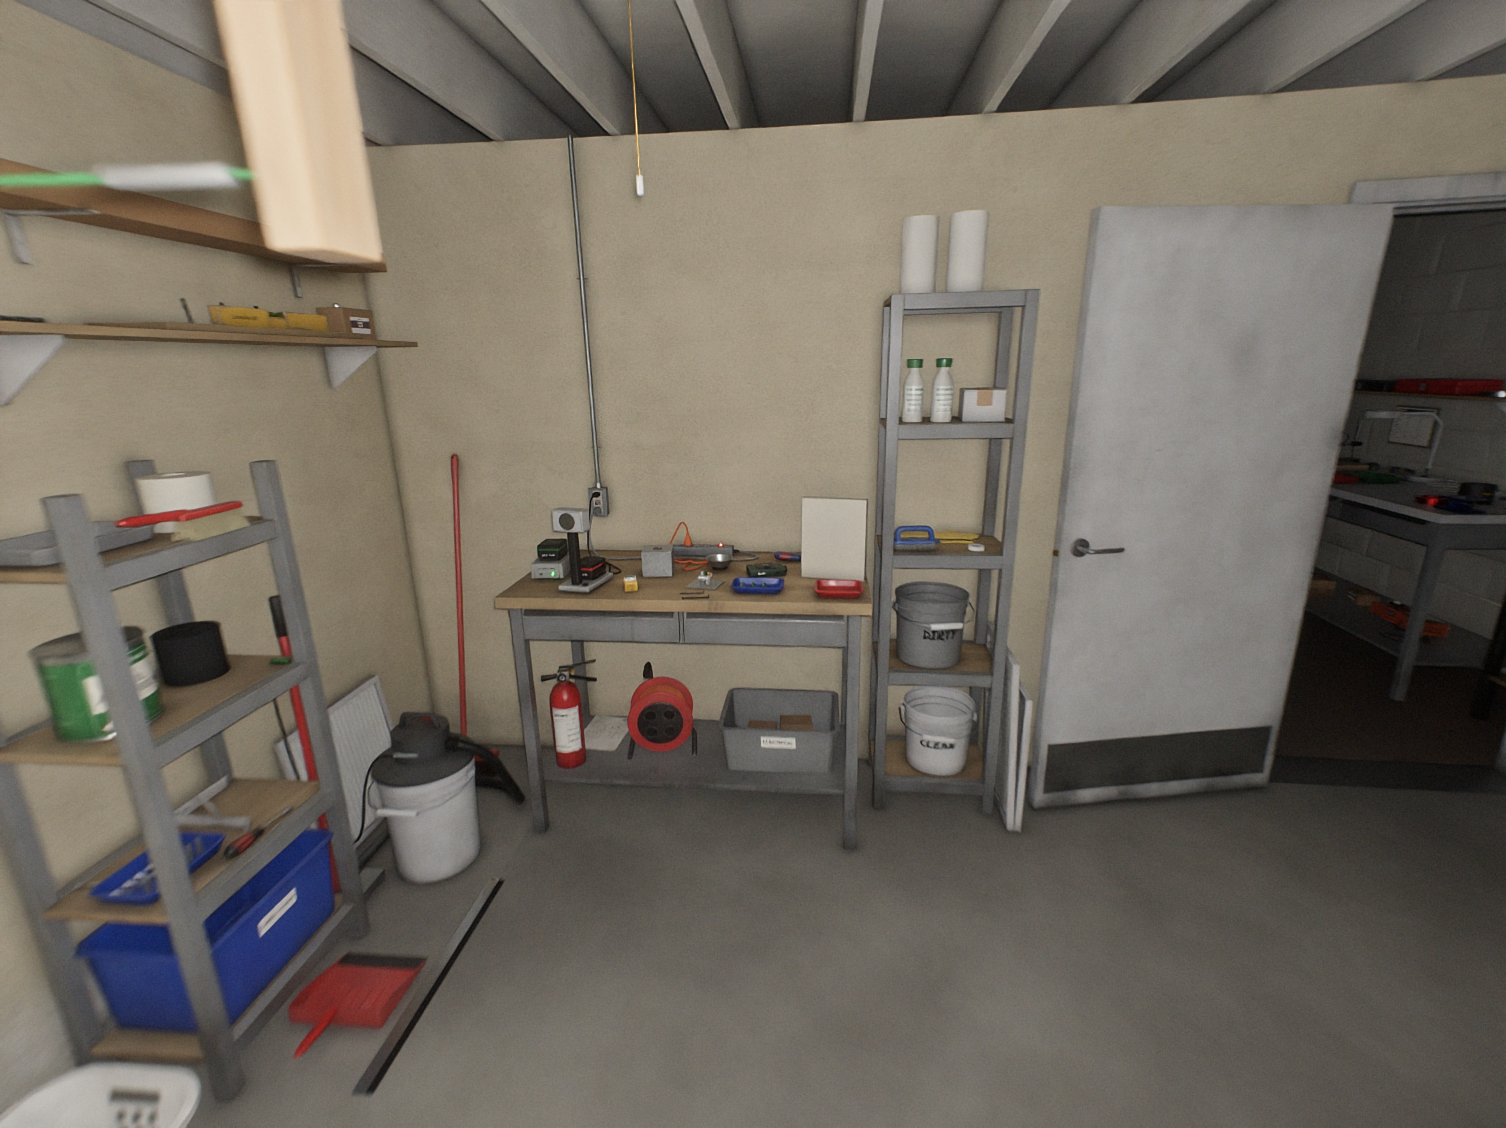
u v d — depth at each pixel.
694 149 2.385
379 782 2.196
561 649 2.965
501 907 2.192
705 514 2.734
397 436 2.780
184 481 1.610
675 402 2.626
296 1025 1.826
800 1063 1.693
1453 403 3.871
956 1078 1.654
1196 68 2.554
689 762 2.587
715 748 2.677
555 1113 1.596
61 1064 1.637
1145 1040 1.741
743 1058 1.707
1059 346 2.433
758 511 2.708
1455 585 3.842
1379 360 4.374
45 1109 1.433
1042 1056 1.703
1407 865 2.317
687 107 2.831
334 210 0.480
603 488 2.701
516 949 2.035
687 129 3.096
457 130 2.909
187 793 1.926
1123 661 2.473
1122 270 2.097
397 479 2.828
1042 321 2.417
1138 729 2.561
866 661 2.832
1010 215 2.339
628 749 2.683
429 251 2.571
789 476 2.657
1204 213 2.085
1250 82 2.229
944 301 2.125
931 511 2.637
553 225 2.500
